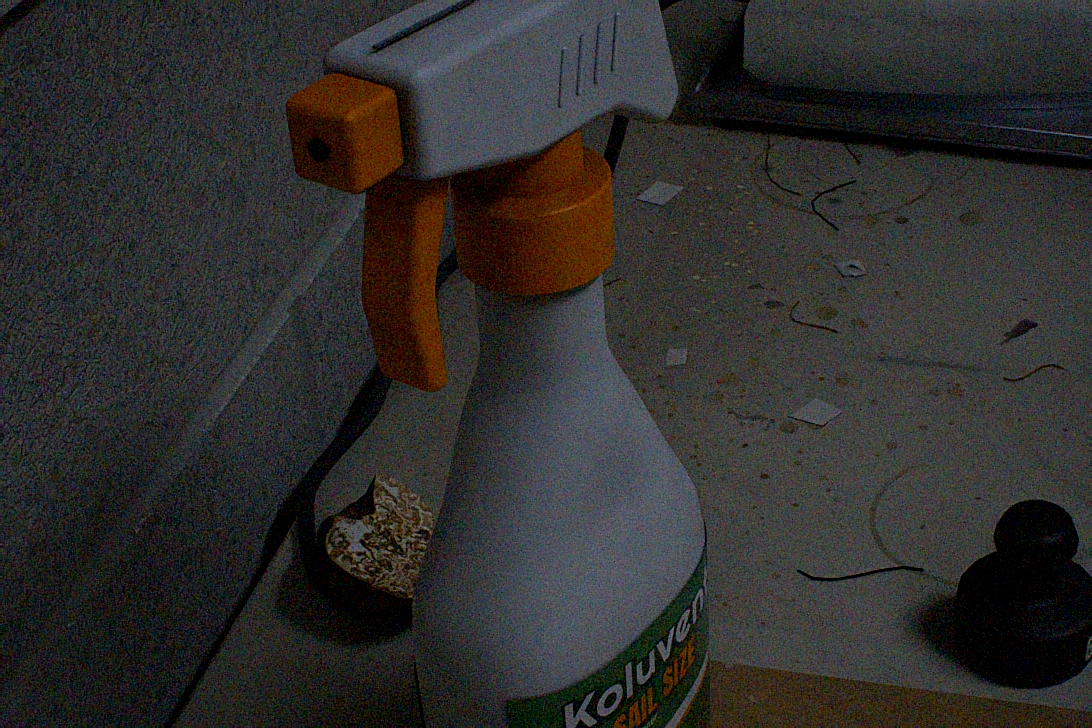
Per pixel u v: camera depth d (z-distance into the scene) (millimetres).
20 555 458
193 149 527
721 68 812
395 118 326
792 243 703
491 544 402
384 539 535
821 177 743
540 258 372
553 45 352
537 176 368
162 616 538
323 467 600
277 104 579
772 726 498
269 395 597
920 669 512
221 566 574
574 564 405
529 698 410
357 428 616
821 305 666
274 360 598
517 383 394
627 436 408
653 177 752
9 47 429
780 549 559
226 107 544
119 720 518
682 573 435
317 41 604
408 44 333
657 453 425
